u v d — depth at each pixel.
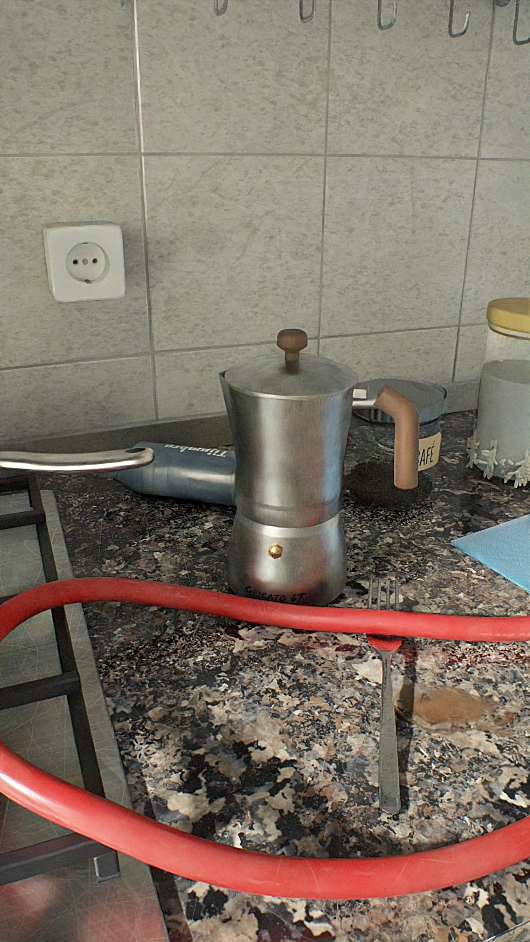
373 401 0.464
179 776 0.371
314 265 0.768
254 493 0.478
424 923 0.296
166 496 0.665
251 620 0.489
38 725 0.396
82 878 0.309
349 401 0.458
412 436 0.464
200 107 0.657
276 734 0.400
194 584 0.541
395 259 0.803
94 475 0.724
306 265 0.765
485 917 0.298
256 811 0.351
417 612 0.509
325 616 0.478
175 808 0.352
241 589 0.512
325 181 0.735
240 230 0.721
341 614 0.477
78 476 0.721
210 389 0.782
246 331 0.770
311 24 0.662
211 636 0.482
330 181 0.735
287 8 0.648
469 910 0.302
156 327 0.730
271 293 0.763
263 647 0.472
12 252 0.647
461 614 0.507
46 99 0.605
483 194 0.812
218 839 0.336
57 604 0.444
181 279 0.719
